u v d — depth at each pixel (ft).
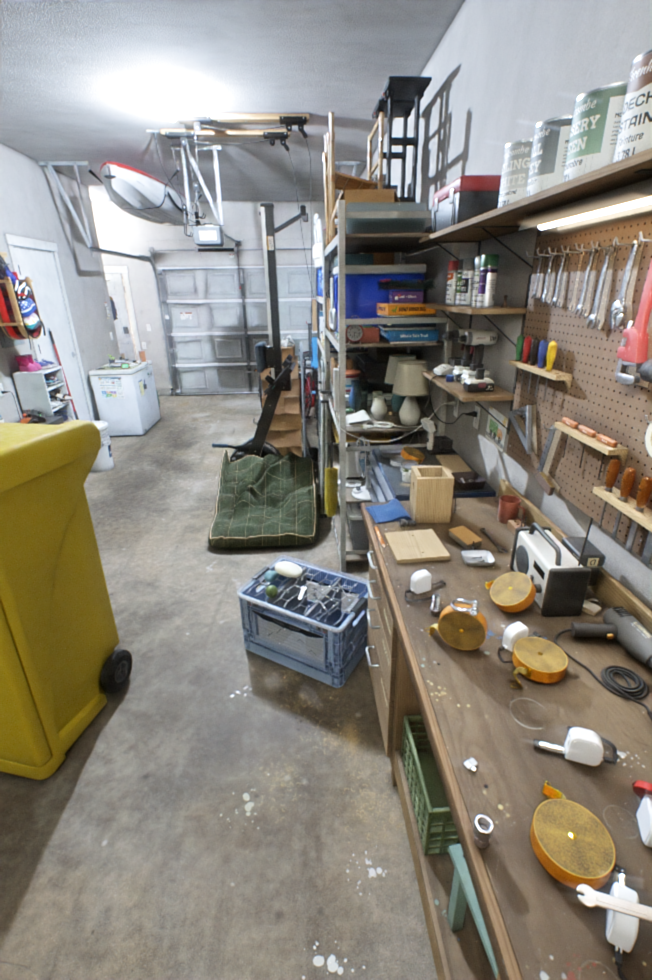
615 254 4.104
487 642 4.012
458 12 7.906
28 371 14.539
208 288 26.036
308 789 5.904
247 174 18.833
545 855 2.405
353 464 10.773
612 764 2.976
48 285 16.868
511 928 2.226
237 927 4.637
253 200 24.364
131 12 7.763
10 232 14.721
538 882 2.395
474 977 3.779
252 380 28.215
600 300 4.333
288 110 12.146
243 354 27.582
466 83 7.691
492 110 6.767
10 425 6.082
